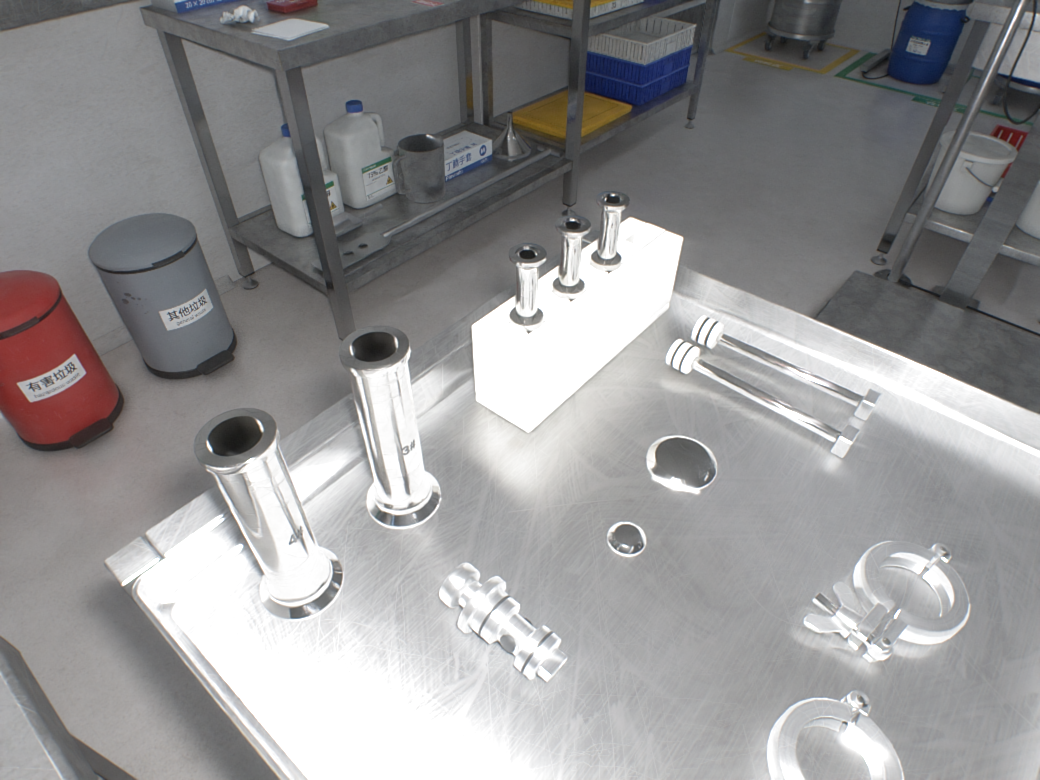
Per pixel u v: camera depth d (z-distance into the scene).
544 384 0.460
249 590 0.384
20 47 1.347
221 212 1.826
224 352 1.721
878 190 2.548
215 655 0.355
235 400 1.651
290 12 1.412
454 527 0.419
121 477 1.464
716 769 0.315
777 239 2.256
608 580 0.391
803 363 0.539
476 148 2.111
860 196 2.507
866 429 0.484
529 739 0.325
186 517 0.386
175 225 1.552
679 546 0.409
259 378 1.712
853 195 2.512
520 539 0.412
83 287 1.687
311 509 0.428
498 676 0.349
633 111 2.591
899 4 3.702
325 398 1.658
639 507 0.431
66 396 1.451
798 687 0.344
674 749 0.322
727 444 0.472
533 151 2.249
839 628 0.358
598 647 0.361
